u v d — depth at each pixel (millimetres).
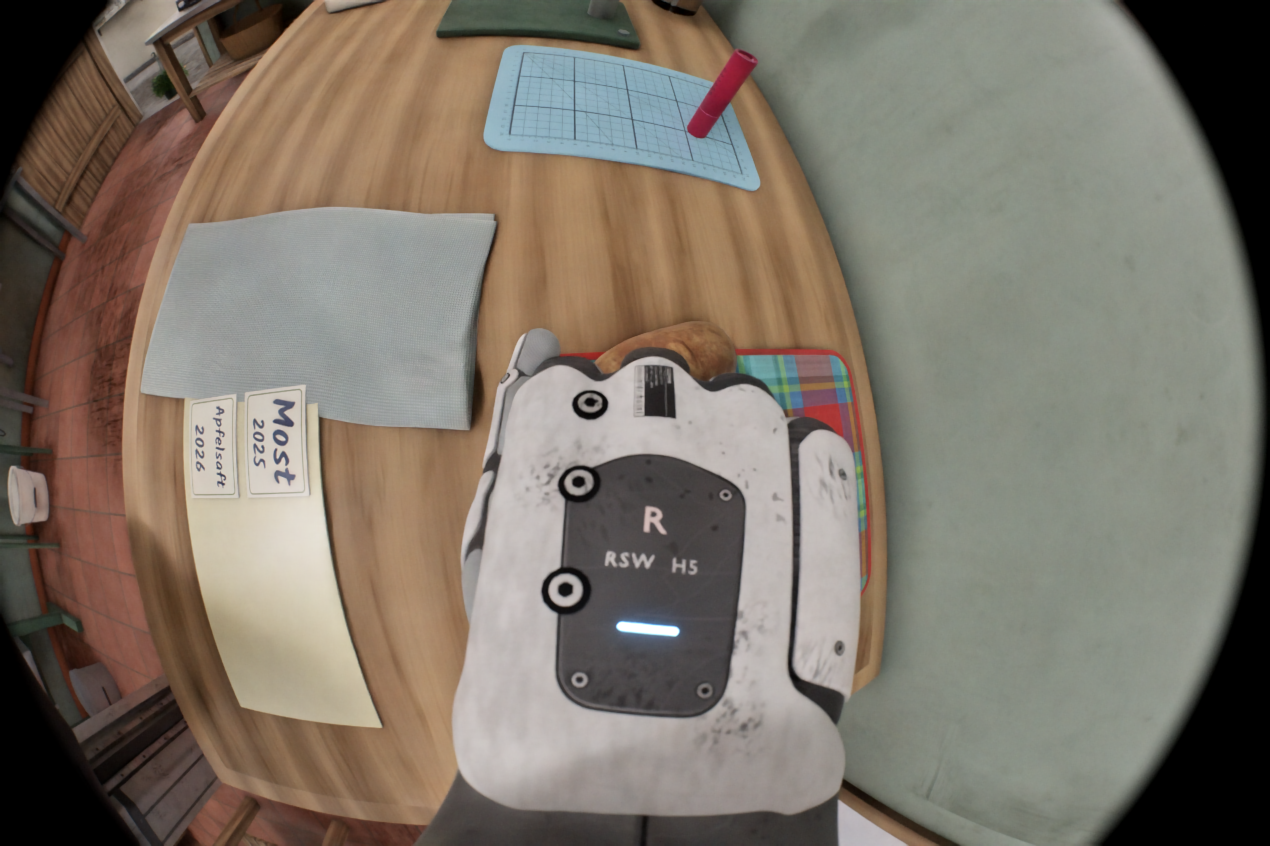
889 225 245
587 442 69
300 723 125
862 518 258
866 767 233
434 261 197
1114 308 74
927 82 152
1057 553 117
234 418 146
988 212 153
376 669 153
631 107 261
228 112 151
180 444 131
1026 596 135
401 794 133
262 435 152
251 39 545
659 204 251
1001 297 162
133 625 409
